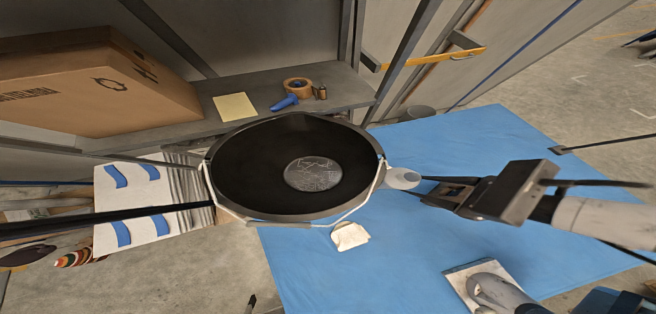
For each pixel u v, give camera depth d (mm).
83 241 1041
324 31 495
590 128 1432
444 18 547
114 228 729
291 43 510
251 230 1075
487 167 492
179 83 441
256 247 1029
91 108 334
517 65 993
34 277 966
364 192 205
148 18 373
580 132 1413
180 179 922
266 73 554
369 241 403
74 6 324
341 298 353
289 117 273
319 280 368
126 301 912
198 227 852
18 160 790
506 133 548
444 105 1410
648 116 1489
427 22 263
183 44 445
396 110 1232
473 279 346
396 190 462
